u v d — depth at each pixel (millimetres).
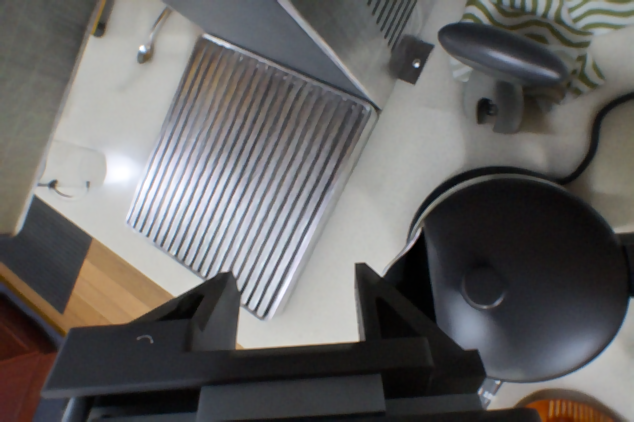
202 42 542
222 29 458
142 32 625
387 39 400
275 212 501
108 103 649
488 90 327
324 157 478
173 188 557
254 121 546
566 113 419
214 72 570
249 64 549
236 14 347
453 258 236
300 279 526
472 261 231
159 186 603
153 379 90
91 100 663
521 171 408
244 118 551
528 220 222
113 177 644
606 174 406
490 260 227
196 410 100
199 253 541
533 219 221
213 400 89
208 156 572
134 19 631
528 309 221
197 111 545
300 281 526
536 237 220
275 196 533
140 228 580
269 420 86
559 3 391
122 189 637
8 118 146
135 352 95
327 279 512
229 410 87
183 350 95
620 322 210
